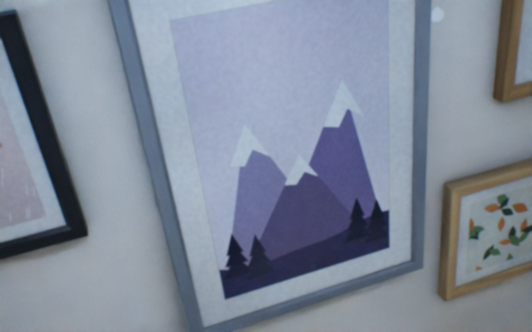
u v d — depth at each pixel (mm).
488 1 660
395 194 722
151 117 564
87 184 594
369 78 634
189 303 682
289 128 628
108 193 606
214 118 592
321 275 741
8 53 496
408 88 657
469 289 847
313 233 705
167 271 676
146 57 541
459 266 824
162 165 591
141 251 652
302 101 618
